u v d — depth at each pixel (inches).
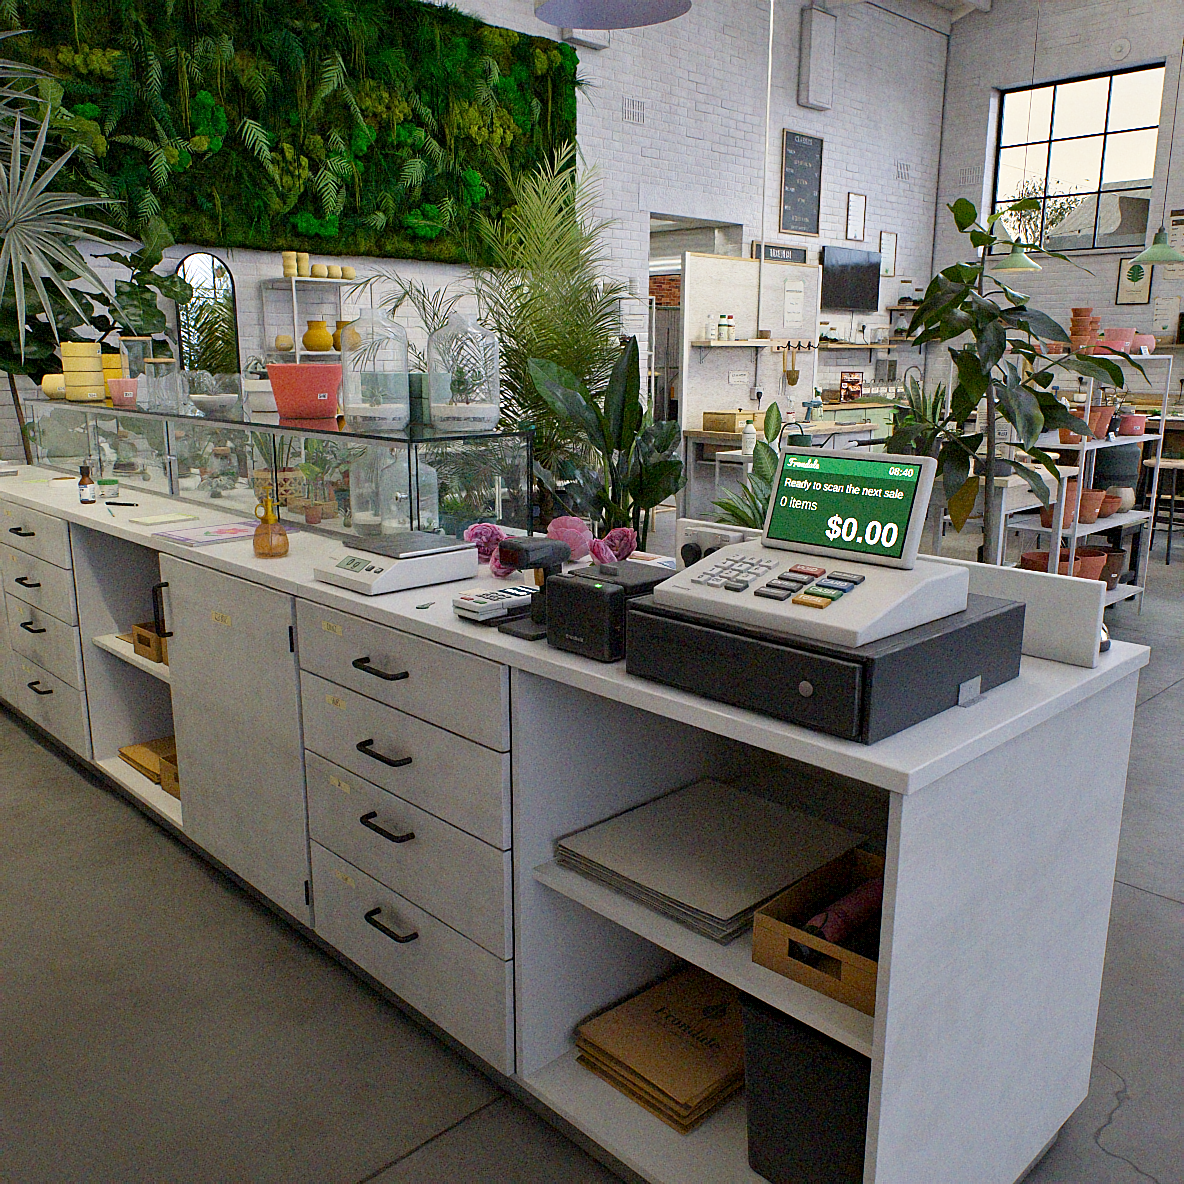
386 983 84.22
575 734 71.94
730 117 338.81
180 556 101.07
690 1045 73.22
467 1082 79.73
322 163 240.57
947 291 130.82
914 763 48.28
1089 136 395.43
